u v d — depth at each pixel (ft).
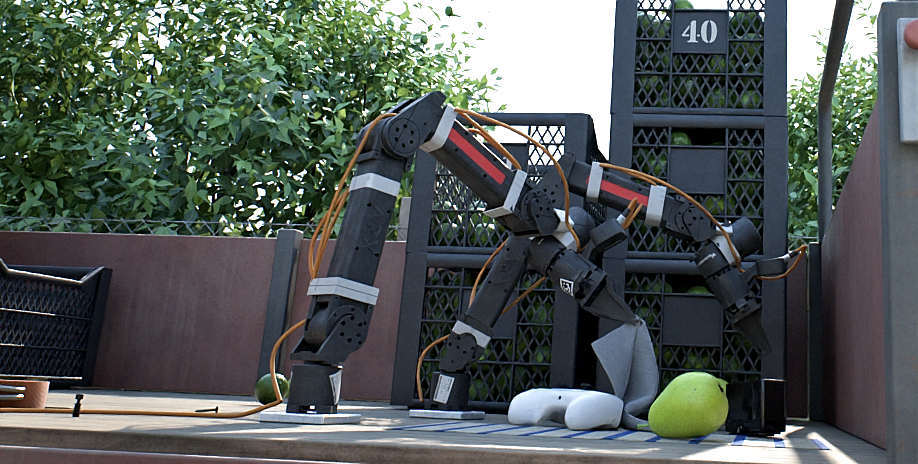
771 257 6.640
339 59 24.254
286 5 22.929
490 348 6.713
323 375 4.282
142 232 21.251
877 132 4.275
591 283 5.047
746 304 5.716
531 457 3.059
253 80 20.668
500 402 6.536
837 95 28.300
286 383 6.347
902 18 3.172
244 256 9.056
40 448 2.962
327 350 4.285
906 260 3.029
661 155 6.914
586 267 5.146
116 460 2.922
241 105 21.749
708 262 5.816
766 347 5.715
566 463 3.044
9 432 3.238
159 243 9.170
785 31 7.071
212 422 4.004
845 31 6.967
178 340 8.898
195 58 24.075
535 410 4.795
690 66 7.335
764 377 6.426
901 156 3.118
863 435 4.772
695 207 5.879
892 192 3.090
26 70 22.721
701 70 7.063
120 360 8.898
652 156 6.970
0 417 3.732
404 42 25.593
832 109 22.593
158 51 24.744
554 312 6.657
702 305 6.601
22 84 21.696
